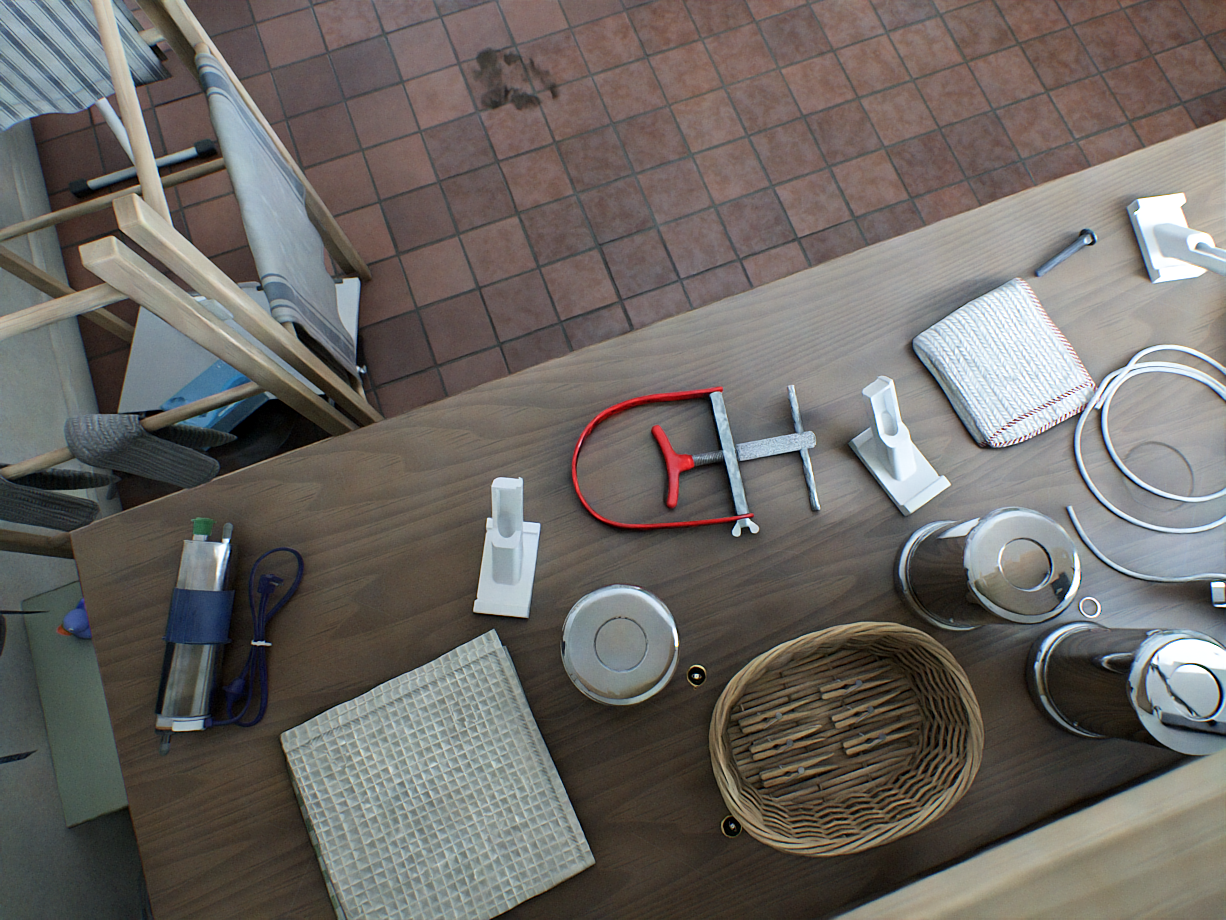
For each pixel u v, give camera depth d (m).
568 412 0.787
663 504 0.765
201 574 0.691
